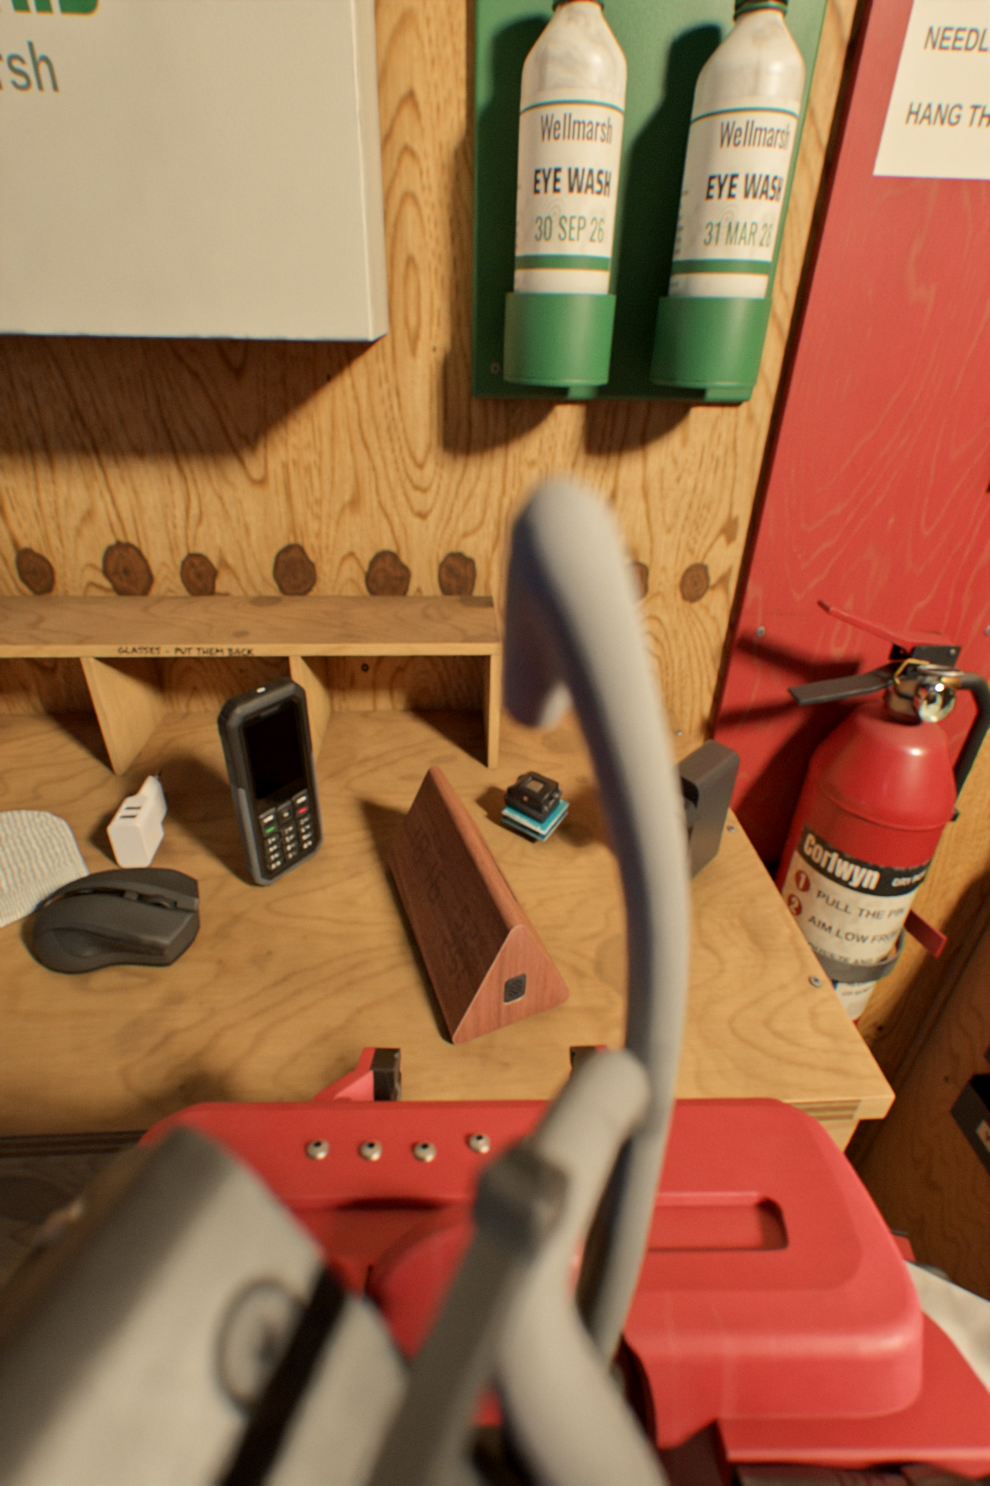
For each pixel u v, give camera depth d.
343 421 0.542
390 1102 0.190
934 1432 0.118
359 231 0.369
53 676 0.636
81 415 0.530
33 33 0.324
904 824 0.588
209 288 0.378
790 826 0.708
